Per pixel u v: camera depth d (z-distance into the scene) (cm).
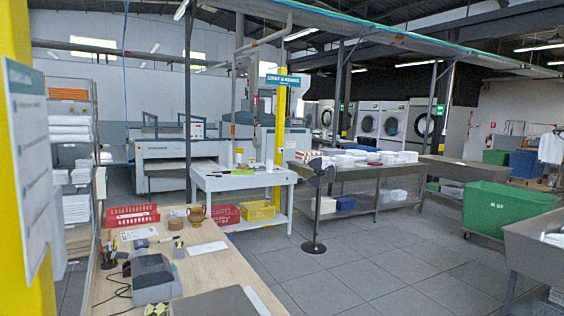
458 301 271.0
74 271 288.6
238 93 916.5
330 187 518.1
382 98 1175.7
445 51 550.0
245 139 603.5
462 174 517.1
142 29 1734.9
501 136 1039.6
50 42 667.9
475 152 1117.7
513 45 736.0
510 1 999.1
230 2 342.1
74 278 277.3
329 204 424.0
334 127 498.7
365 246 373.9
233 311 106.9
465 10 1127.5
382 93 1174.6
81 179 280.1
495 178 479.6
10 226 40.9
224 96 896.1
